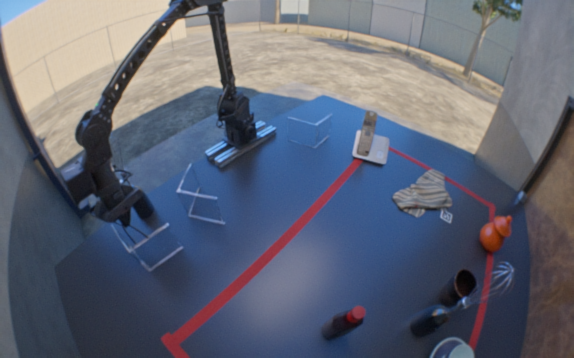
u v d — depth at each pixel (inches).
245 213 24.34
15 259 13.79
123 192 16.05
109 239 20.59
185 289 17.57
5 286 8.73
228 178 28.42
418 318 13.75
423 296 16.41
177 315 15.62
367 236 21.98
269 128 35.19
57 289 22.00
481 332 11.92
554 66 18.30
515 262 16.43
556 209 13.11
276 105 118.78
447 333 13.09
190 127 103.09
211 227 22.86
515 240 18.81
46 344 10.29
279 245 21.44
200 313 16.03
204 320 15.59
